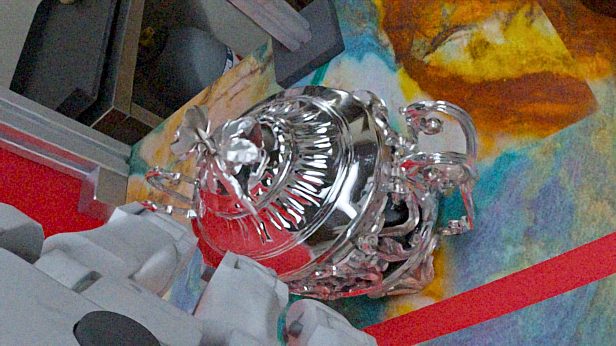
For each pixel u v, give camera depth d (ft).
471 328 0.713
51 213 1.483
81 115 2.516
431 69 0.942
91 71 2.504
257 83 1.317
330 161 0.617
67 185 1.580
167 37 3.744
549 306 0.650
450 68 0.912
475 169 0.525
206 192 0.684
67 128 1.493
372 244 0.620
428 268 0.741
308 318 0.297
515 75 0.815
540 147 0.742
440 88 0.911
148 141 1.622
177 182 0.889
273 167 0.612
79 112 2.397
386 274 0.761
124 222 0.238
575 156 0.699
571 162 0.700
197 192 0.806
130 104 2.382
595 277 0.622
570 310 0.629
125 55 2.489
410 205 0.672
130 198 1.563
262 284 0.275
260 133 0.651
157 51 3.737
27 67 3.554
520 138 0.770
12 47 3.800
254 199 0.621
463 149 0.833
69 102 2.323
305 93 0.720
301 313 0.330
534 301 0.665
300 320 0.315
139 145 1.658
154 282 0.216
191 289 1.184
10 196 1.390
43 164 1.501
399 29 1.039
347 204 0.594
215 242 0.718
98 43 2.613
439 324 0.747
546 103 0.759
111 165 1.578
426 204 0.703
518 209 0.731
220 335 0.181
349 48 1.123
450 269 0.770
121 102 2.325
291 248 0.623
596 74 0.718
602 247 0.629
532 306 0.666
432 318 0.759
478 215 0.772
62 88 2.747
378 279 0.725
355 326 0.847
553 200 0.700
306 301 0.361
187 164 1.402
